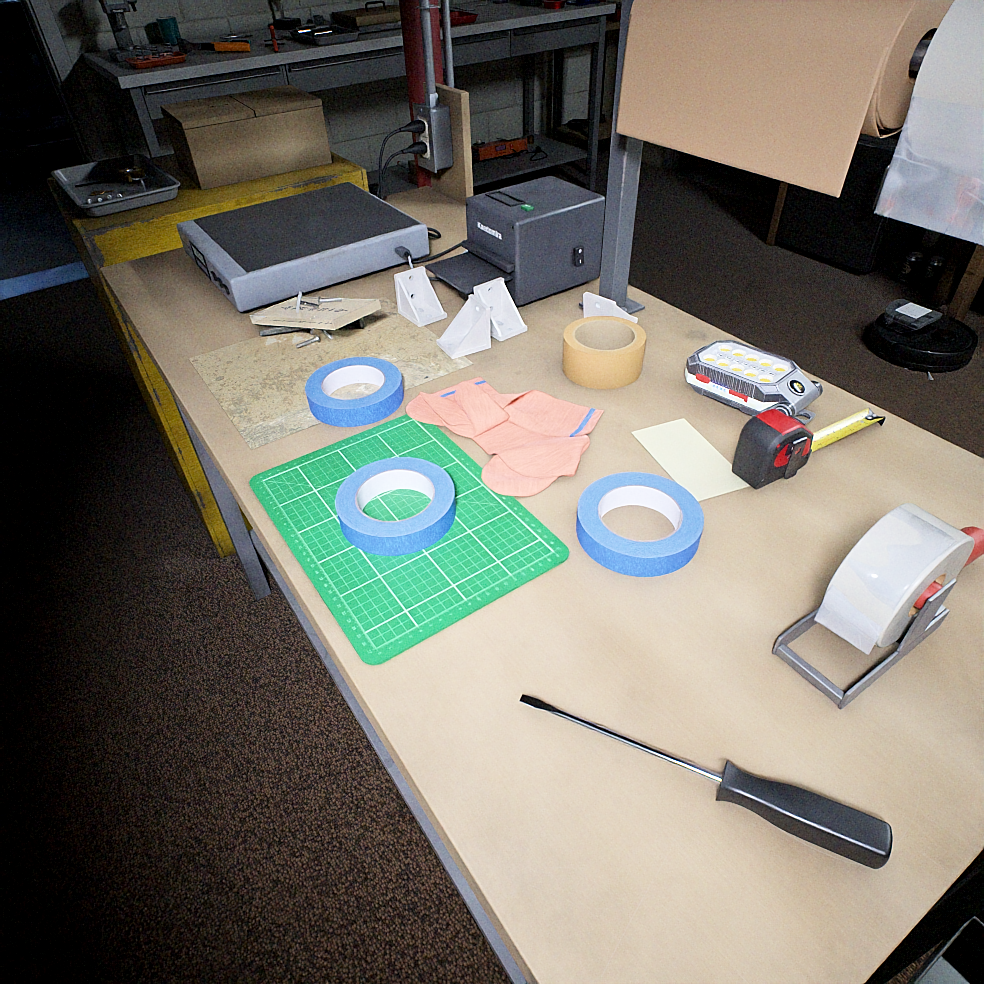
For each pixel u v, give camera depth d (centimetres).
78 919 122.2
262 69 271.6
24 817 136.3
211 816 135.0
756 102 64.4
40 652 166.5
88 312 305.5
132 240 133.3
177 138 146.2
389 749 53.3
